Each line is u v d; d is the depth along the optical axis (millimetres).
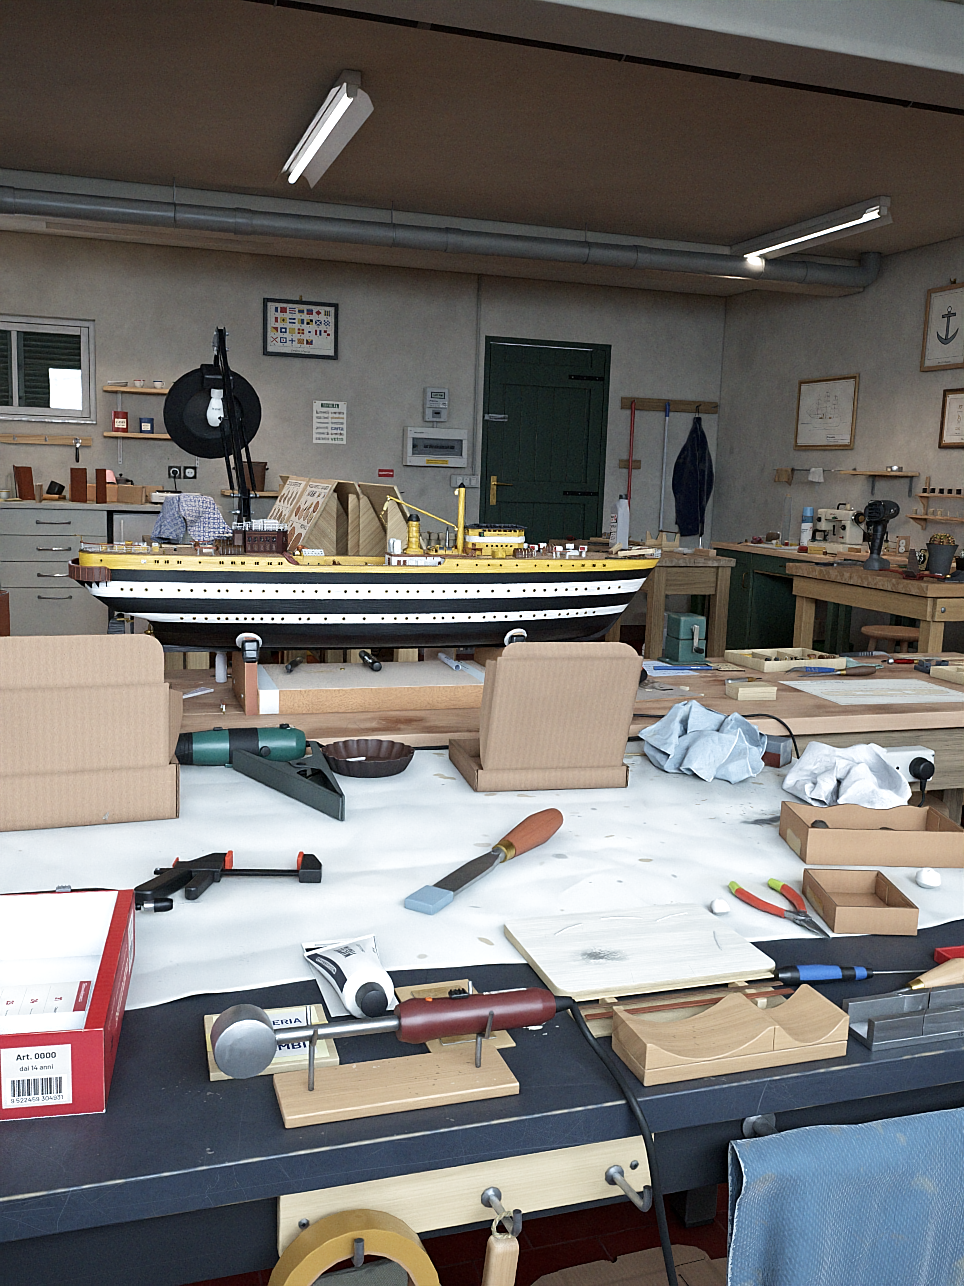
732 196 5027
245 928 964
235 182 5078
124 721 1204
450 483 7381
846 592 3796
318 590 1707
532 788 1406
